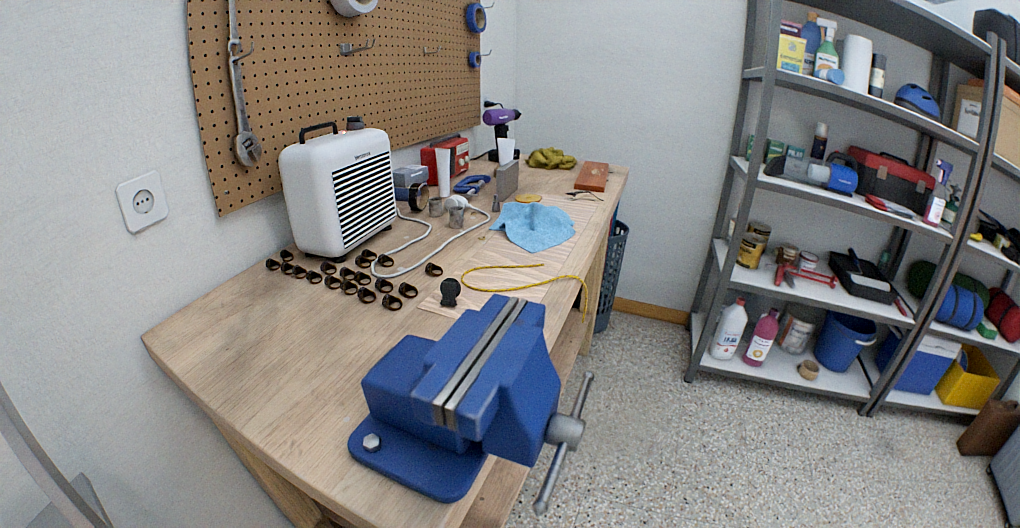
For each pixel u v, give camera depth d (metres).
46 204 0.273
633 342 1.834
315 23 0.639
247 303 0.547
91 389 0.366
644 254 1.874
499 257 0.694
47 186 0.269
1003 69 0.414
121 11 0.289
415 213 0.897
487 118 1.254
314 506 0.784
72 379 0.332
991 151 0.580
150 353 0.451
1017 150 0.529
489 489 0.916
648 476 1.176
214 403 0.360
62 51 0.225
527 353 0.284
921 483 0.849
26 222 0.244
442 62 1.109
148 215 0.444
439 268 0.647
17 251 0.234
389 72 0.902
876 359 1.391
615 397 1.518
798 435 1.241
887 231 1.265
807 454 1.151
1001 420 0.685
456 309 0.548
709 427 1.344
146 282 0.464
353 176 0.638
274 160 0.658
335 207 0.613
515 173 1.028
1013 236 0.723
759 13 1.142
